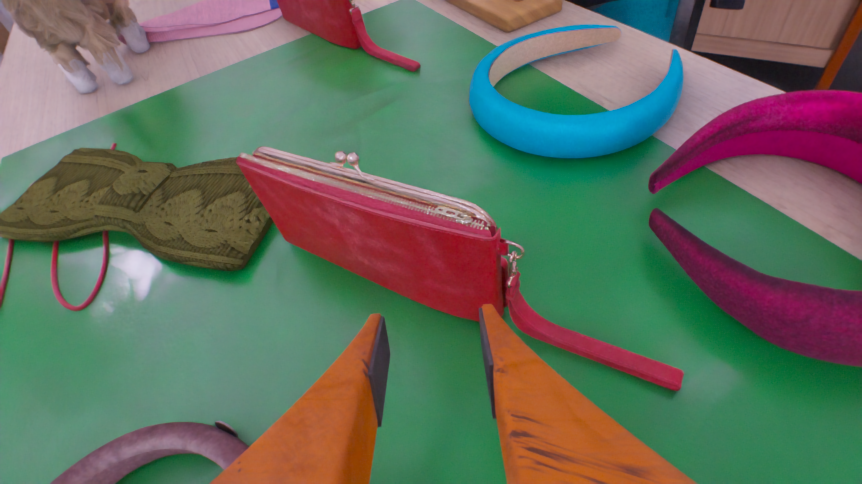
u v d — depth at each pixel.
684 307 0.224
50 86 0.519
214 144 0.382
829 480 0.168
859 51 1.827
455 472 0.190
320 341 0.241
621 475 0.083
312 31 0.494
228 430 0.203
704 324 0.217
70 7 0.417
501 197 0.292
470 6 0.470
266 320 0.255
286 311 0.257
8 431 0.232
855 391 0.187
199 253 0.279
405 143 0.344
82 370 0.250
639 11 0.835
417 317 0.243
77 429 0.227
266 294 0.268
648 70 0.365
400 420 0.208
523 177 0.302
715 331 0.214
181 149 0.385
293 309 0.258
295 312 0.256
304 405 0.112
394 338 0.236
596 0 0.634
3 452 0.224
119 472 0.202
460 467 0.191
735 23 1.655
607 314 0.228
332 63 0.447
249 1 0.582
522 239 0.267
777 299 0.185
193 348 0.250
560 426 0.096
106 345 0.260
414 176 0.318
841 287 0.219
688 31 0.664
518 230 0.272
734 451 0.180
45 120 0.463
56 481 0.191
